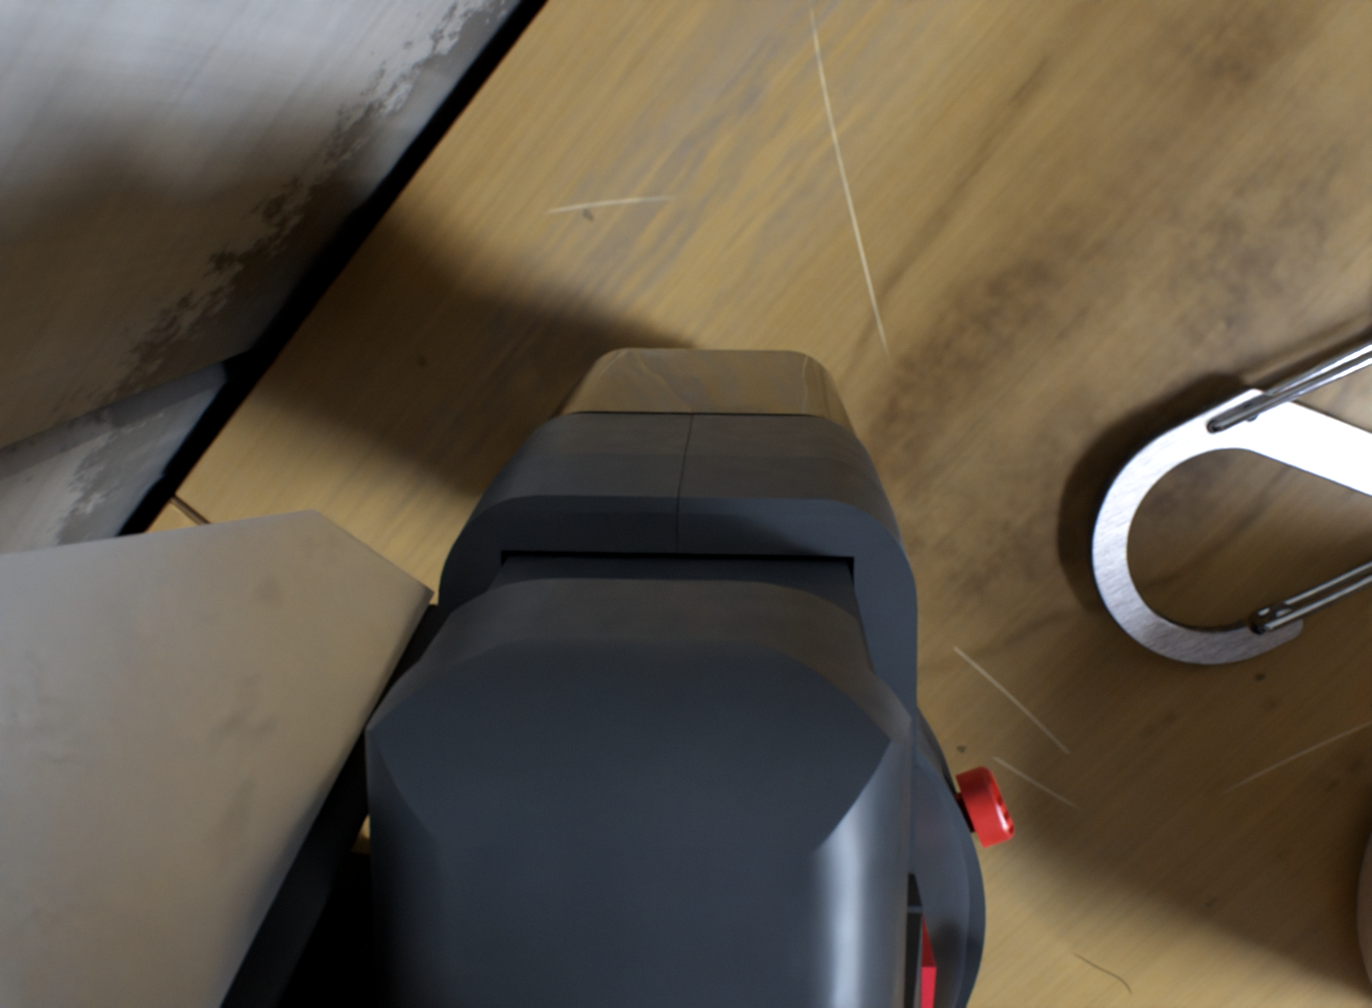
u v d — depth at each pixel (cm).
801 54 16.5
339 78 12.8
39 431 12.6
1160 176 16.7
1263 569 18.3
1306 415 17.0
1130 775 19.3
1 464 12.8
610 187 17.1
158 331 13.7
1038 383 17.6
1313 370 17.2
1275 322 17.2
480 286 17.5
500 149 17.0
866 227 17.1
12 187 8.4
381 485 18.4
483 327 17.7
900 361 17.6
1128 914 20.0
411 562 18.7
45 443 13.6
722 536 6.0
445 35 15.0
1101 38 16.3
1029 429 17.8
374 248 17.4
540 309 17.6
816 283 17.3
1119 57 16.3
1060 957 20.3
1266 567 18.3
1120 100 16.5
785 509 6.0
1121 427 17.7
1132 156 16.7
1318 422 17.0
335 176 15.4
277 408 18.1
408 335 17.8
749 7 16.3
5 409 11.3
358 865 19.4
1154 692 18.9
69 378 12.2
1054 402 17.7
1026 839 19.7
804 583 5.7
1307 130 16.5
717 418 7.6
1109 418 17.7
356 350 17.8
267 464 18.4
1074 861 19.8
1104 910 20.0
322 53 11.8
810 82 16.6
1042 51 16.3
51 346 11.2
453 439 18.2
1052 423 17.8
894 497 18.2
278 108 11.9
